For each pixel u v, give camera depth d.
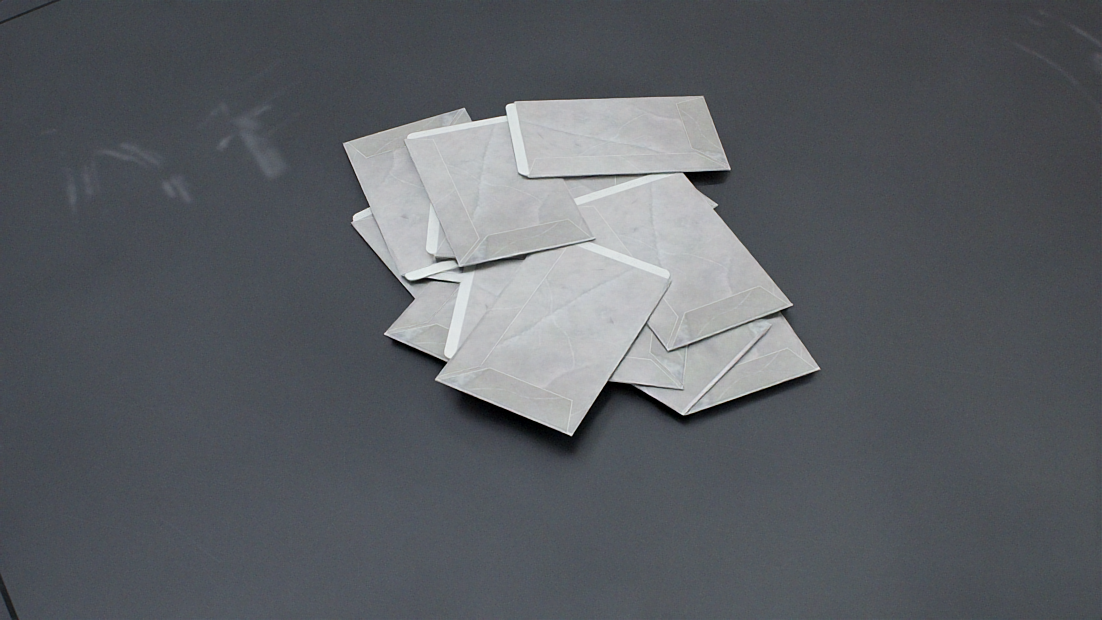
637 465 0.558
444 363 0.595
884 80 0.698
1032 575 0.516
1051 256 0.618
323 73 0.720
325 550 0.539
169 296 0.627
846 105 0.687
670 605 0.517
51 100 0.719
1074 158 0.658
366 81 0.714
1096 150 0.661
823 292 0.611
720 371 0.575
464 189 0.638
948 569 0.520
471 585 0.527
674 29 0.730
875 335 0.594
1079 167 0.654
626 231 0.624
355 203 0.659
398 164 0.659
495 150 0.658
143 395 0.591
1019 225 0.631
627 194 0.639
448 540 0.540
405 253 0.623
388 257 0.631
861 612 0.511
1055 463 0.548
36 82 0.729
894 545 0.529
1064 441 0.554
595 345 0.578
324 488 0.558
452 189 0.637
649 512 0.544
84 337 0.614
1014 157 0.659
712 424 0.569
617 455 0.562
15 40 0.754
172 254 0.643
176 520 0.550
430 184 0.640
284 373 0.596
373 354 0.600
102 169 0.683
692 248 0.617
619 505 0.547
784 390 0.578
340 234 0.646
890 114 0.682
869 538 0.531
